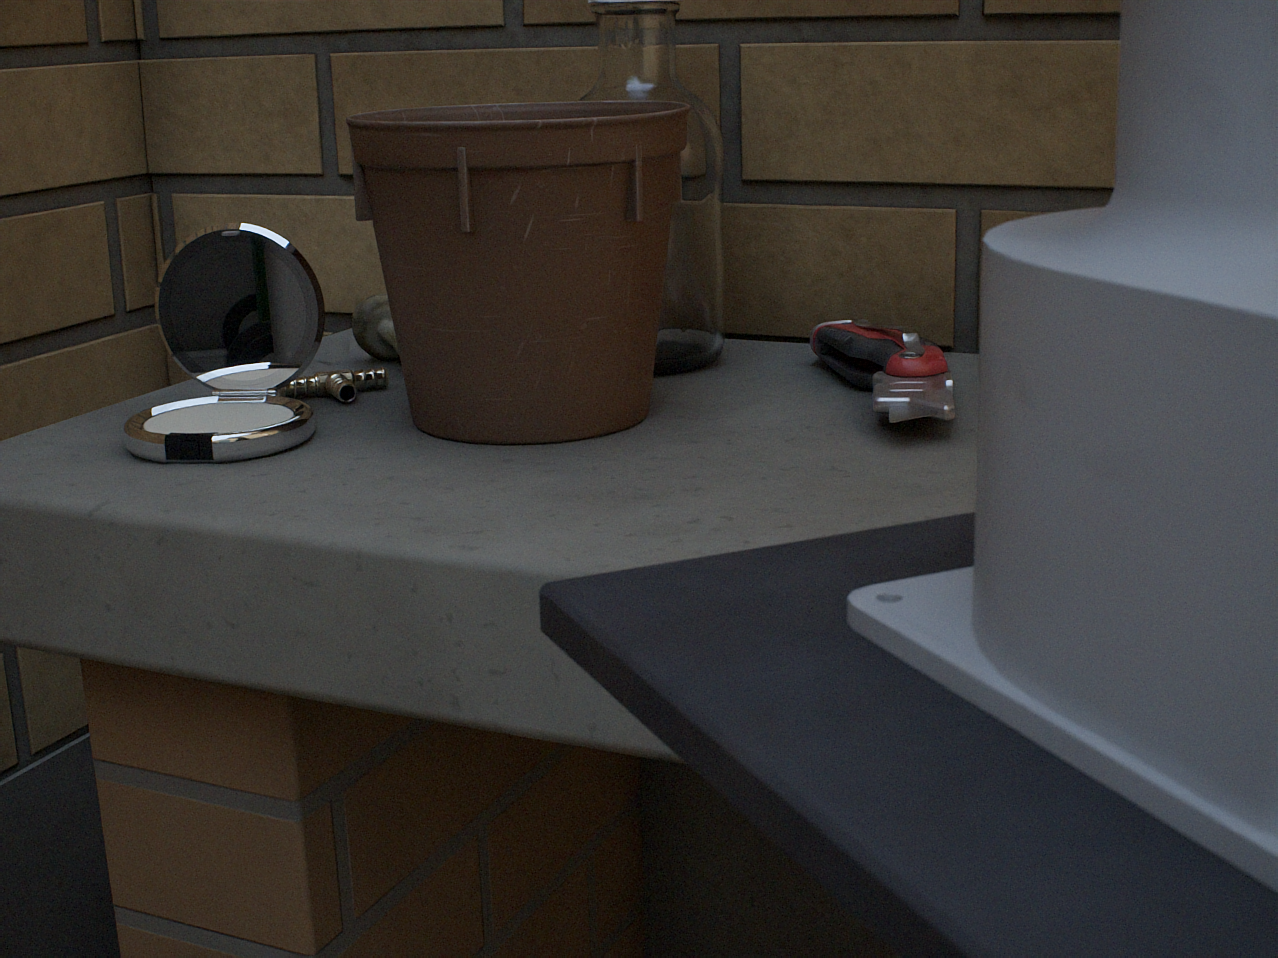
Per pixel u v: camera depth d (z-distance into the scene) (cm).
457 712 51.8
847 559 35.7
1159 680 24.0
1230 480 22.1
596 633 32.1
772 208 79.3
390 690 52.6
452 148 57.8
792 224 79.1
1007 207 74.8
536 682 50.2
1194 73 24.7
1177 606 23.4
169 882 65.0
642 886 91.9
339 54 86.9
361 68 86.5
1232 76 24.1
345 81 87.1
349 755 64.0
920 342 67.9
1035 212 74.3
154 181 94.5
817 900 87.9
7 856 88.6
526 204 58.5
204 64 90.7
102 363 92.4
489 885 75.4
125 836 65.4
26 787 89.5
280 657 54.2
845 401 67.6
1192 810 23.2
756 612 32.7
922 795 24.9
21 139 85.3
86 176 89.9
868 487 55.5
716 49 78.4
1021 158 73.7
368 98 86.8
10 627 59.3
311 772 61.7
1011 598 27.3
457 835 72.3
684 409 67.0
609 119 58.1
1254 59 23.8
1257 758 22.2
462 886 73.1
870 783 25.3
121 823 65.3
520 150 57.5
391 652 52.2
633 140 59.1
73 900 93.6
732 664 30.1
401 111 67.3
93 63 89.5
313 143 89.1
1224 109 24.4
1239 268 24.1
